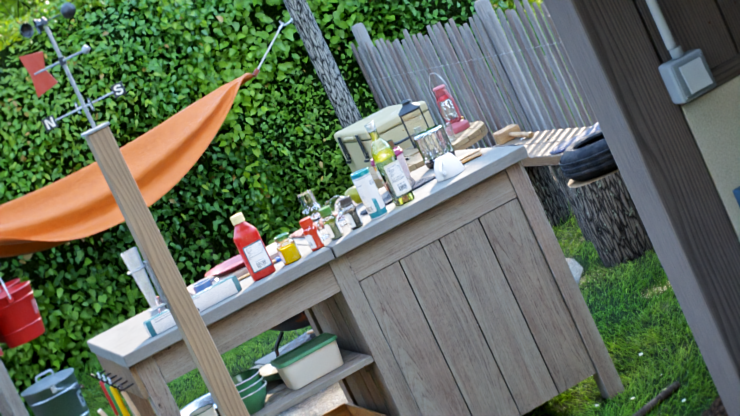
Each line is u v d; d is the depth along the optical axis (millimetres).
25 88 10594
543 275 5867
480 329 5811
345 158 10428
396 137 9943
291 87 11327
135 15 10879
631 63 2942
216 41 10997
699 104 2981
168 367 5490
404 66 10445
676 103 2949
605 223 7553
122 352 5475
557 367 5881
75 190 10123
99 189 10119
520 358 5842
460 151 6292
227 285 5566
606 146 7510
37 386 9191
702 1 2983
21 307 8525
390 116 9963
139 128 10853
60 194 10107
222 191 10986
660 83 2957
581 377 5907
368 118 10371
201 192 10976
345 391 6202
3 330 8547
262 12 11218
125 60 10787
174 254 10888
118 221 10101
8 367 10641
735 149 3001
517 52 8950
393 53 10500
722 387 3071
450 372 5769
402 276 5721
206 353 4896
